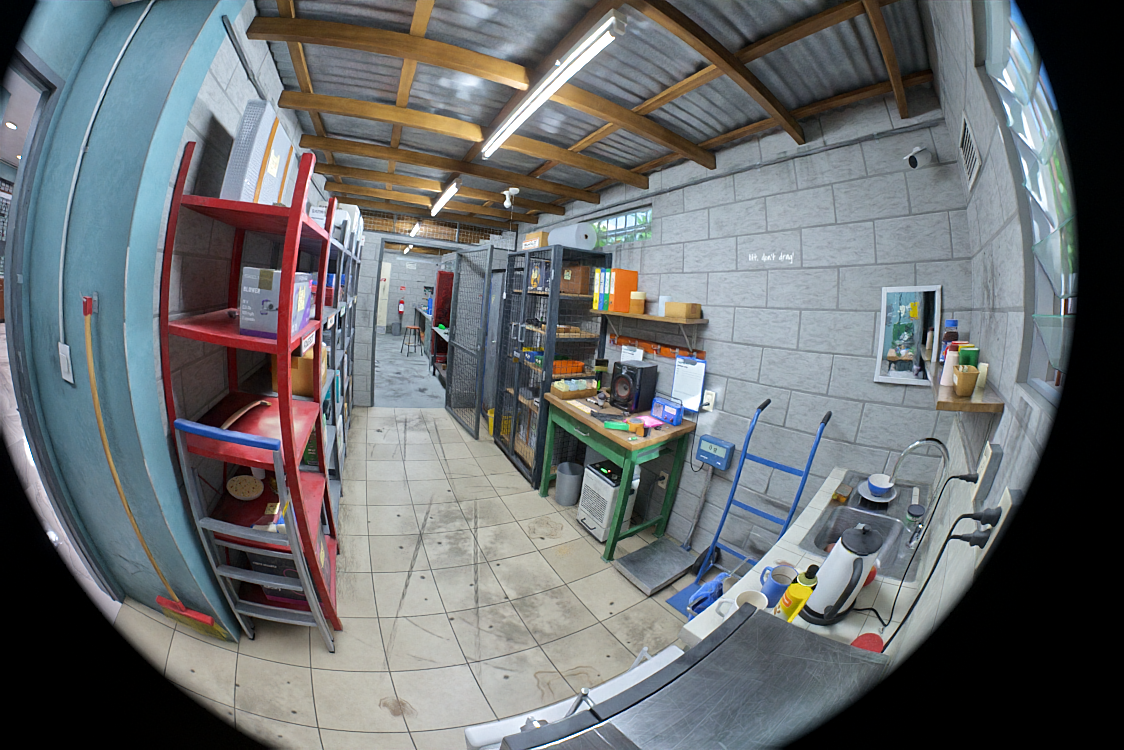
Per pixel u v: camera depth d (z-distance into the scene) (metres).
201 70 0.570
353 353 3.417
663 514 1.582
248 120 0.759
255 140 0.778
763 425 1.265
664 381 1.956
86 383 0.274
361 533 1.370
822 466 0.899
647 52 1.075
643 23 0.930
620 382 1.987
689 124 1.547
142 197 0.451
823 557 0.382
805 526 0.553
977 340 0.311
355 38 0.934
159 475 0.394
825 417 0.899
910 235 0.720
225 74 0.723
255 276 0.773
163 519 0.327
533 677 0.557
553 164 2.298
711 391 1.593
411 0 0.883
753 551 1.015
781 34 0.734
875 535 0.234
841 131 1.024
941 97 0.437
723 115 1.398
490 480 2.305
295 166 1.883
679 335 1.916
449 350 3.898
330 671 0.365
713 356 1.655
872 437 0.722
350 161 2.496
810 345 1.137
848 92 0.857
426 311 7.557
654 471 1.842
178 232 0.662
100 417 0.269
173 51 0.442
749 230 1.543
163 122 0.471
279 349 0.747
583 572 1.279
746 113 1.307
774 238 1.396
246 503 0.766
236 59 0.756
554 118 1.696
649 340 2.145
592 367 2.513
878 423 0.718
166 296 0.581
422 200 3.394
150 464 0.371
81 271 0.307
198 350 0.804
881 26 0.403
